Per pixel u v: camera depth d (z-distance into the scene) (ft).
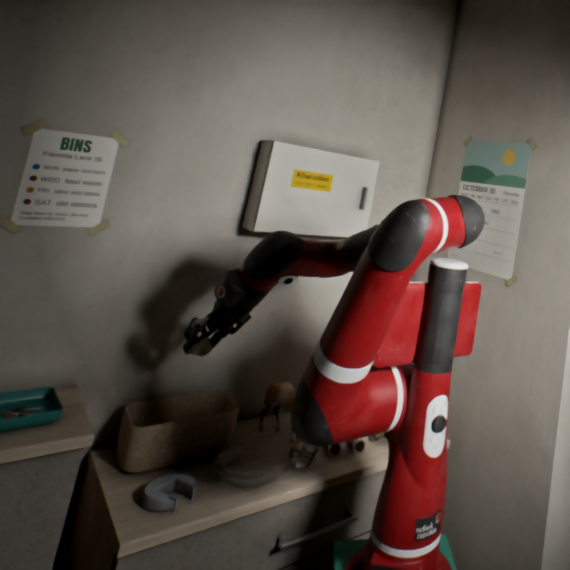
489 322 4.834
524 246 4.749
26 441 2.819
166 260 4.014
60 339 3.540
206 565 3.140
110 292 3.750
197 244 4.177
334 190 4.774
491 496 4.373
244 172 4.455
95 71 3.697
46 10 3.502
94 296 3.681
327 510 3.736
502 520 4.244
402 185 5.706
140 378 3.881
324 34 5.026
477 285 3.688
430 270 3.348
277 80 4.677
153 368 3.944
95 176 3.688
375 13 5.464
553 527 4.032
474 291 3.658
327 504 3.736
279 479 3.613
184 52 4.121
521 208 4.876
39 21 3.475
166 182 4.019
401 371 3.306
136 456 3.417
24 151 3.414
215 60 4.291
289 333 4.738
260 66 4.565
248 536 3.325
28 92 3.431
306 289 4.864
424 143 5.944
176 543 3.022
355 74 5.278
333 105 5.090
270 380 4.605
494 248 5.001
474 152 5.526
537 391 4.293
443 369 3.214
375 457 4.101
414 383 3.202
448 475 4.755
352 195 4.914
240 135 4.434
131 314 3.843
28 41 3.433
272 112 4.641
